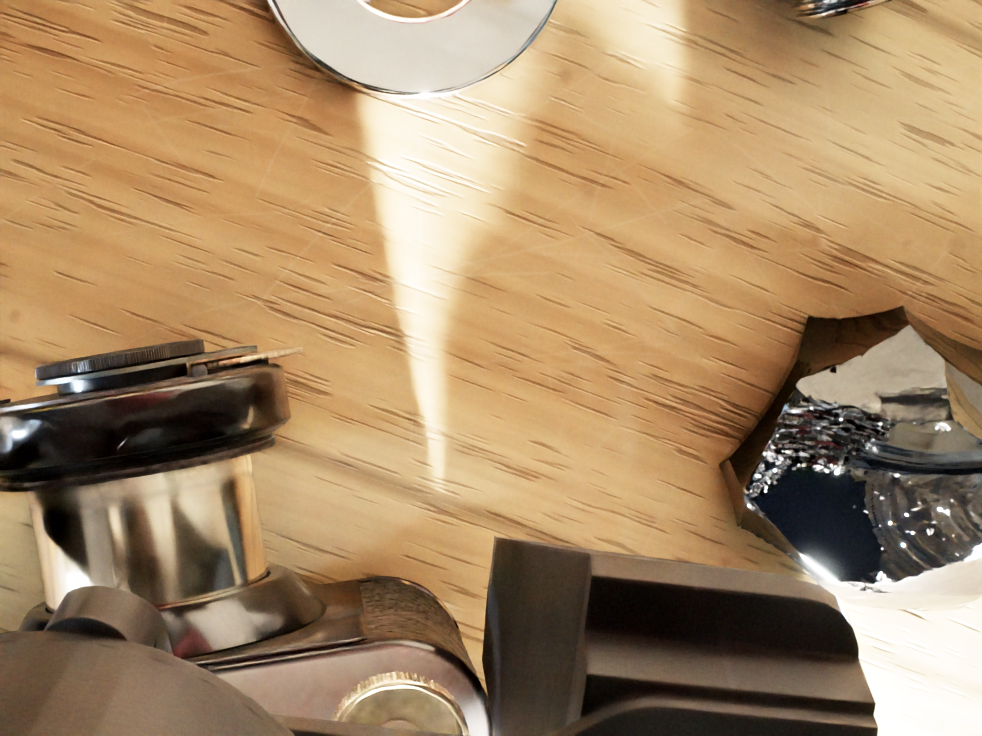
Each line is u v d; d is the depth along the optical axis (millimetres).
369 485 303
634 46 286
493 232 293
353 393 299
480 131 289
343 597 285
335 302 296
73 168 289
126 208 291
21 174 289
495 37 283
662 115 289
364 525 305
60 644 164
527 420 301
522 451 302
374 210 292
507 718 232
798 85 288
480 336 298
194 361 291
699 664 180
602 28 285
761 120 290
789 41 286
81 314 295
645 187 292
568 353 299
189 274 294
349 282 295
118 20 284
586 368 299
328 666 248
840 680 179
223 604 259
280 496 303
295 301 296
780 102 289
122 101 287
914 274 296
